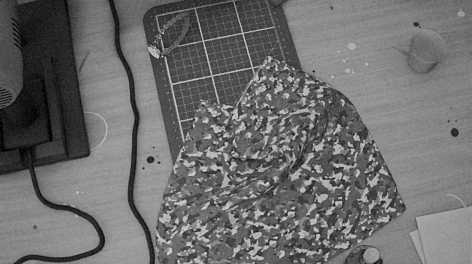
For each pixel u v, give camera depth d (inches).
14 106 30.97
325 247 31.36
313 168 32.79
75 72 34.37
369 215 31.91
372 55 35.20
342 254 31.35
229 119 33.54
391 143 33.39
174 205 32.03
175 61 34.92
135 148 33.08
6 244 31.47
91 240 31.60
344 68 34.91
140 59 35.11
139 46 35.39
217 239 31.36
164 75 34.63
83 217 31.85
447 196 32.35
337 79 34.68
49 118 33.38
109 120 33.85
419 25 35.90
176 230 31.25
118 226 31.86
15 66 26.53
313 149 33.04
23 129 32.61
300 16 36.05
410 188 32.52
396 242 31.53
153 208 32.19
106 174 32.81
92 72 34.84
